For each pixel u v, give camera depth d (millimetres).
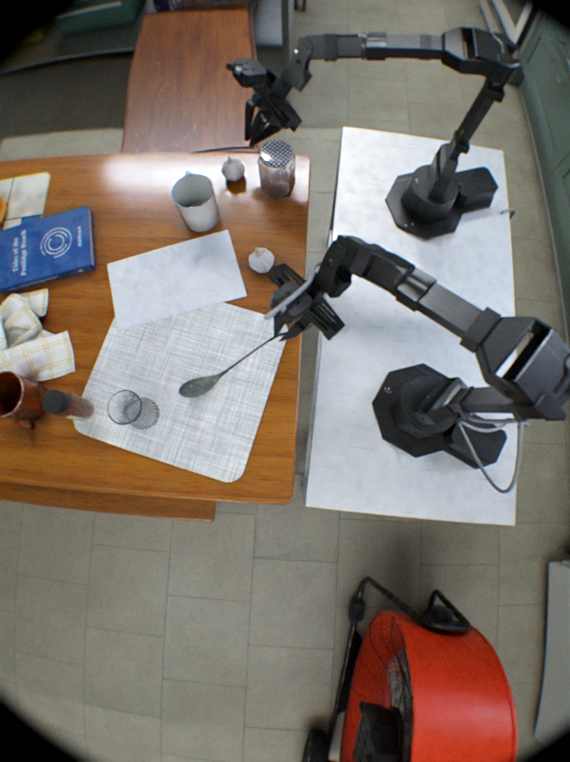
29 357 708
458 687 723
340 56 617
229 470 694
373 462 849
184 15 1316
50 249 766
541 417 433
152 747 1188
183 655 1270
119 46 1615
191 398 722
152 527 1366
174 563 1340
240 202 819
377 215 986
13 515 1361
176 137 1169
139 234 800
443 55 577
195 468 694
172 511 954
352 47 603
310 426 1317
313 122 1770
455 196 909
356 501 830
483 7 1944
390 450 855
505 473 847
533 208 1688
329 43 597
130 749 1181
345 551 1359
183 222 807
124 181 830
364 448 855
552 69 1394
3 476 685
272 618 1305
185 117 1188
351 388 885
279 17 1660
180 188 751
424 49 577
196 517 952
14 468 689
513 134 1787
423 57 592
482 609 1317
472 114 698
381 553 1359
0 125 1778
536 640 1290
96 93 1814
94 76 1845
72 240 770
